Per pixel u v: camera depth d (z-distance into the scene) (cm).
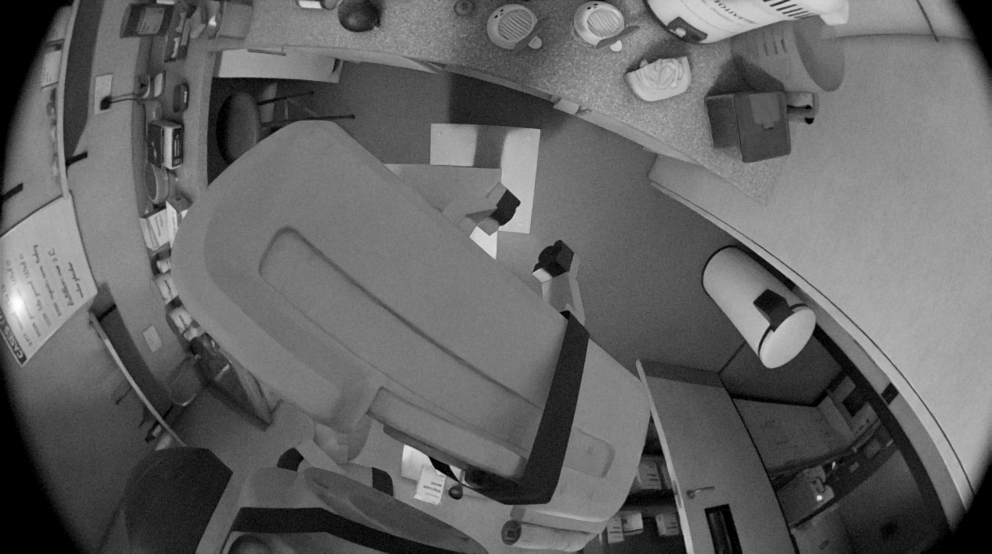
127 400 47.5
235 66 53.1
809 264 39.6
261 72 65.8
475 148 133.6
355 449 39.6
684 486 101.0
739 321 115.9
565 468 8.6
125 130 36.2
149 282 64.6
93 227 31.1
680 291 161.1
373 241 7.7
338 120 130.1
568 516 8.0
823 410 196.3
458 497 125.8
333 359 5.7
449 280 8.8
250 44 39.0
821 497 94.7
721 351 181.3
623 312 170.6
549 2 37.3
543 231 151.6
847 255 30.1
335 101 125.2
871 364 67.1
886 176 20.7
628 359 188.0
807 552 82.7
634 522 120.7
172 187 57.0
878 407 52.8
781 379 196.4
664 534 116.1
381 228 8.0
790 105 34.8
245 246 5.2
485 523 124.3
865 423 126.9
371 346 6.9
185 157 52.1
